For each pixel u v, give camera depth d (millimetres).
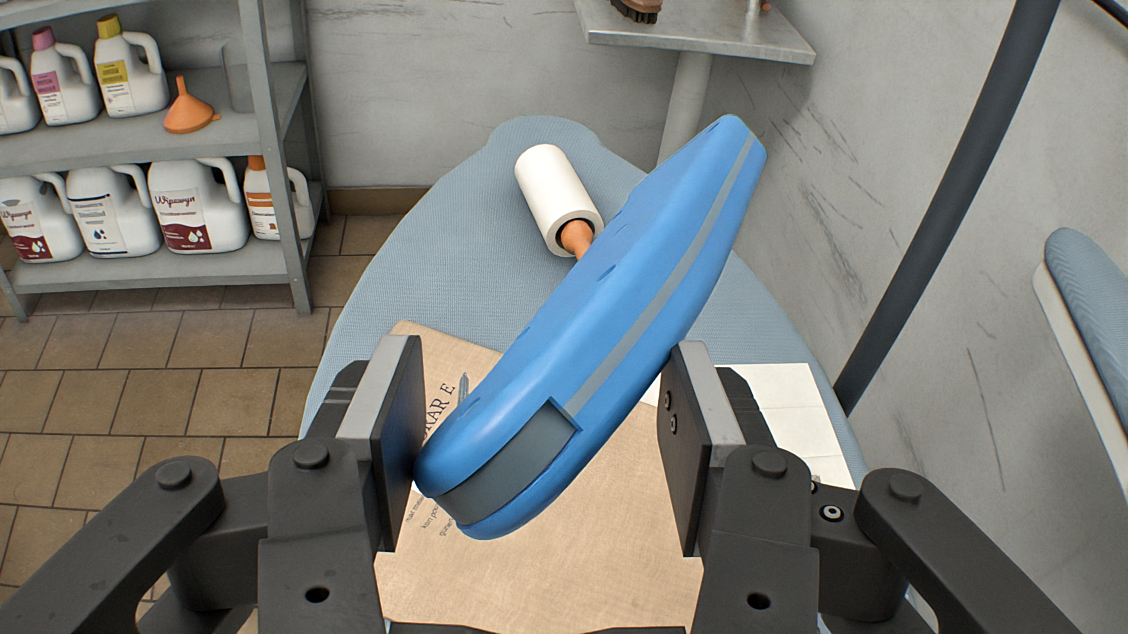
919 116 873
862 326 1060
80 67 1356
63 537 1301
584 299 127
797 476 93
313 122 1806
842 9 1041
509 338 555
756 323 591
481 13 1653
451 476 113
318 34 1638
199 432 1525
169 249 1714
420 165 1978
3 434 1440
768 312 602
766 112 1382
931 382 881
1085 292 389
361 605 65
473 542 435
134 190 1650
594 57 1775
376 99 1803
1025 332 694
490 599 410
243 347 1702
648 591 422
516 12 1660
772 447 99
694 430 107
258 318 1769
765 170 1406
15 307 1634
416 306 569
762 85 1391
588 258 169
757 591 68
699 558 440
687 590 424
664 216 142
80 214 1550
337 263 1928
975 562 76
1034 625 66
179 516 81
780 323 594
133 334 1694
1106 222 557
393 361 121
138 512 81
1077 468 606
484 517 116
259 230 1732
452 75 1776
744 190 175
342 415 113
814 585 68
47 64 1302
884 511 86
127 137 1401
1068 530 612
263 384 1633
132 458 1456
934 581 75
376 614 64
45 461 1414
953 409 832
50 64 1305
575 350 118
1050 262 428
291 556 70
